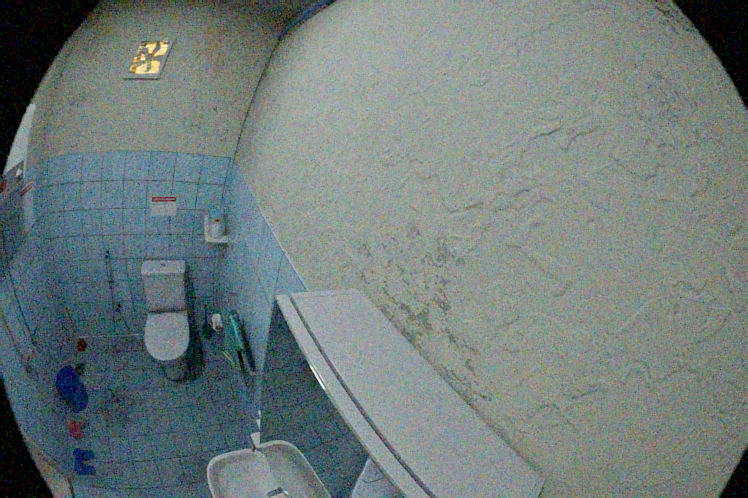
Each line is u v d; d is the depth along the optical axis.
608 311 0.165
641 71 0.087
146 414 1.009
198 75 0.857
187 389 1.399
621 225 0.153
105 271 1.017
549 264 0.209
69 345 0.740
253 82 1.128
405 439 0.195
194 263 1.592
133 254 1.169
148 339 1.130
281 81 0.788
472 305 0.271
